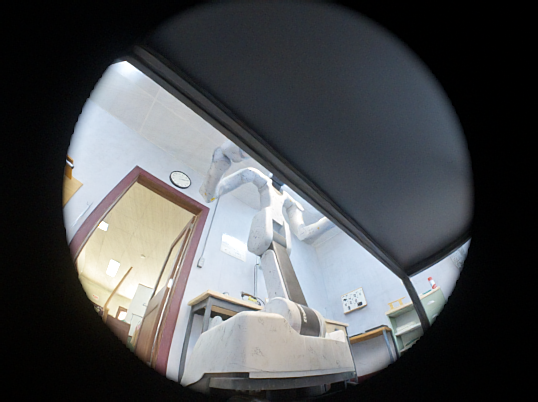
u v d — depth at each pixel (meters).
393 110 0.480
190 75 0.417
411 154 0.570
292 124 0.506
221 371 0.357
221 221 2.594
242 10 0.335
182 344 1.339
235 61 0.404
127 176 1.912
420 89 0.438
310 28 0.363
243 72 0.420
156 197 3.364
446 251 0.937
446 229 0.847
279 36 0.374
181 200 2.342
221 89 0.443
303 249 3.782
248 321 0.419
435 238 0.889
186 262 1.837
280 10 0.338
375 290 2.738
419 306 0.909
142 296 4.285
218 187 0.999
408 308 2.074
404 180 0.638
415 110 0.477
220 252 2.248
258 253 0.874
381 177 0.627
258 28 0.362
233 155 0.789
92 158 1.699
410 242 0.892
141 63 0.350
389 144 0.548
